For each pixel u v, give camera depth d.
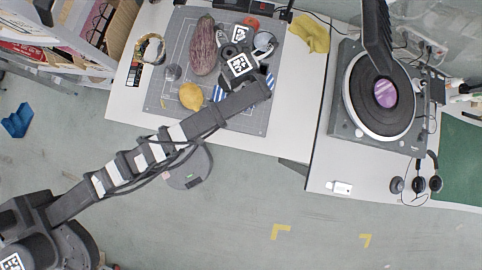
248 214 1.421
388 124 0.585
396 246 1.410
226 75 0.311
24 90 1.451
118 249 1.404
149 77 0.707
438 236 1.410
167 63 0.689
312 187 0.695
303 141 0.701
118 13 0.694
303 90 0.707
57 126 1.439
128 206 1.419
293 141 0.701
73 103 1.447
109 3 0.764
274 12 0.718
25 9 0.290
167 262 1.404
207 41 0.611
